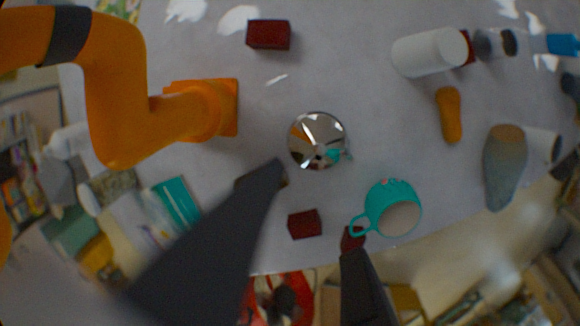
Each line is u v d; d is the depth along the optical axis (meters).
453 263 1.590
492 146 0.313
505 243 1.496
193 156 0.436
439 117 0.362
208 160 0.437
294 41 0.328
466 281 1.773
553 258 1.433
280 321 1.035
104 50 0.093
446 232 1.406
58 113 1.061
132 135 0.150
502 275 1.825
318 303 1.436
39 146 0.744
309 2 0.294
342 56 0.334
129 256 1.985
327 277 1.671
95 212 0.308
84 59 0.082
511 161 0.268
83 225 1.465
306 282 1.425
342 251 0.467
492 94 0.320
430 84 0.337
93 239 1.663
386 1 0.278
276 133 0.403
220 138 0.414
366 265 0.064
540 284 1.316
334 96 0.366
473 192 0.429
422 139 0.386
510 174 0.281
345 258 0.072
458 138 0.331
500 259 1.626
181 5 0.291
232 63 0.349
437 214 0.462
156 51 0.332
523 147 0.244
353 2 0.287
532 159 0.365
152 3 0.280
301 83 0.360
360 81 0.351
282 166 0.060
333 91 0.363
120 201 0.532
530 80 0.274
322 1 0.291
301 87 0.363
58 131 0.231
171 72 0.356
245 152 0.424
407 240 0.503
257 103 0.380
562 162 0.375
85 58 0.082
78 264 1.198
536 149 0.269
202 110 0.287
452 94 0.290
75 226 1.311
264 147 0.417
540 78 0.259
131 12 0.281
